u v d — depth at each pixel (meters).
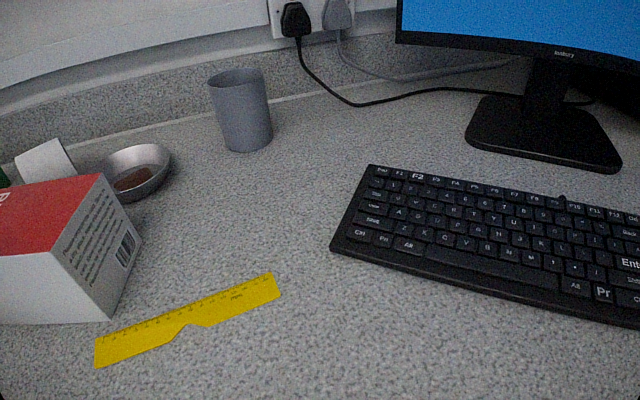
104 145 0.538
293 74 0.592
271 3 0.489
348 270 0.298
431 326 0.250
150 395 0.222
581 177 0.373
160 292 0.294
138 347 0.251
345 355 0.238
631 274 0.241
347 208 0.343
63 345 0.254
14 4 0.398
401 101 0.570
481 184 0.340
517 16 0.379
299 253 0.319
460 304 0.262
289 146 0.480
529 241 0.286
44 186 0.279
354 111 0.553
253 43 0.557
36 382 0.226
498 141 0.425
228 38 0.540
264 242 0.334
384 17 0.593
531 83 0.453
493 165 0.405
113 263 0.289
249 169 0.441
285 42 0.572
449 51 0.652
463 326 0.247
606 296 0.233
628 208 0.325
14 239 0.224
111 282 0.281
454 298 0.267
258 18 0.512
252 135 0.459
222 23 0.501
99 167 0.435
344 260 0.308
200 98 0.569
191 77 0.543
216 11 0.488
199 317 0.270
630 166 0.381
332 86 0.628
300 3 0.493
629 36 0.326
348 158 0.442
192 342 0.254
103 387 0.226
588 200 0.341
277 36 0.522
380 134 0.486
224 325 0.265
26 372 0.232
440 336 0.243
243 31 0.540
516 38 0.395
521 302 0.252
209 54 0.547
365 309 0.267
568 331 0.232
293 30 0.499
